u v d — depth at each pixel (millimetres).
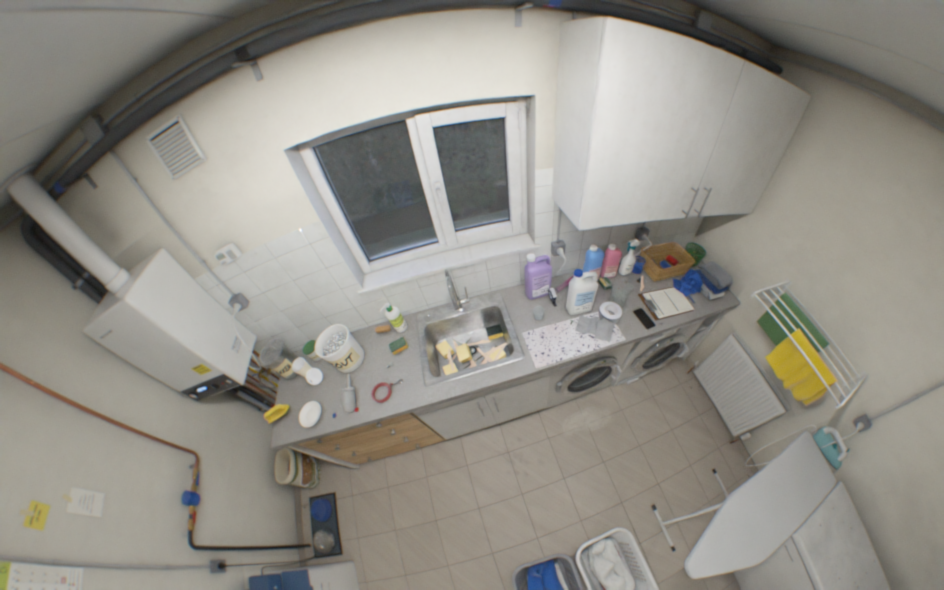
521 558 1535
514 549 1568
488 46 641
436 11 495
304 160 767
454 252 1431
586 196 963
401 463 1855
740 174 1075
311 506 1525
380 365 1320
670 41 530
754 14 470
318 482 1668
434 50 598
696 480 1827
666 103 713
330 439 1286
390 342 1404
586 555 1549
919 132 383
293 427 1088
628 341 1452
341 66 520
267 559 1028
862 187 711
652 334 1500
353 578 1302
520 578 1366
